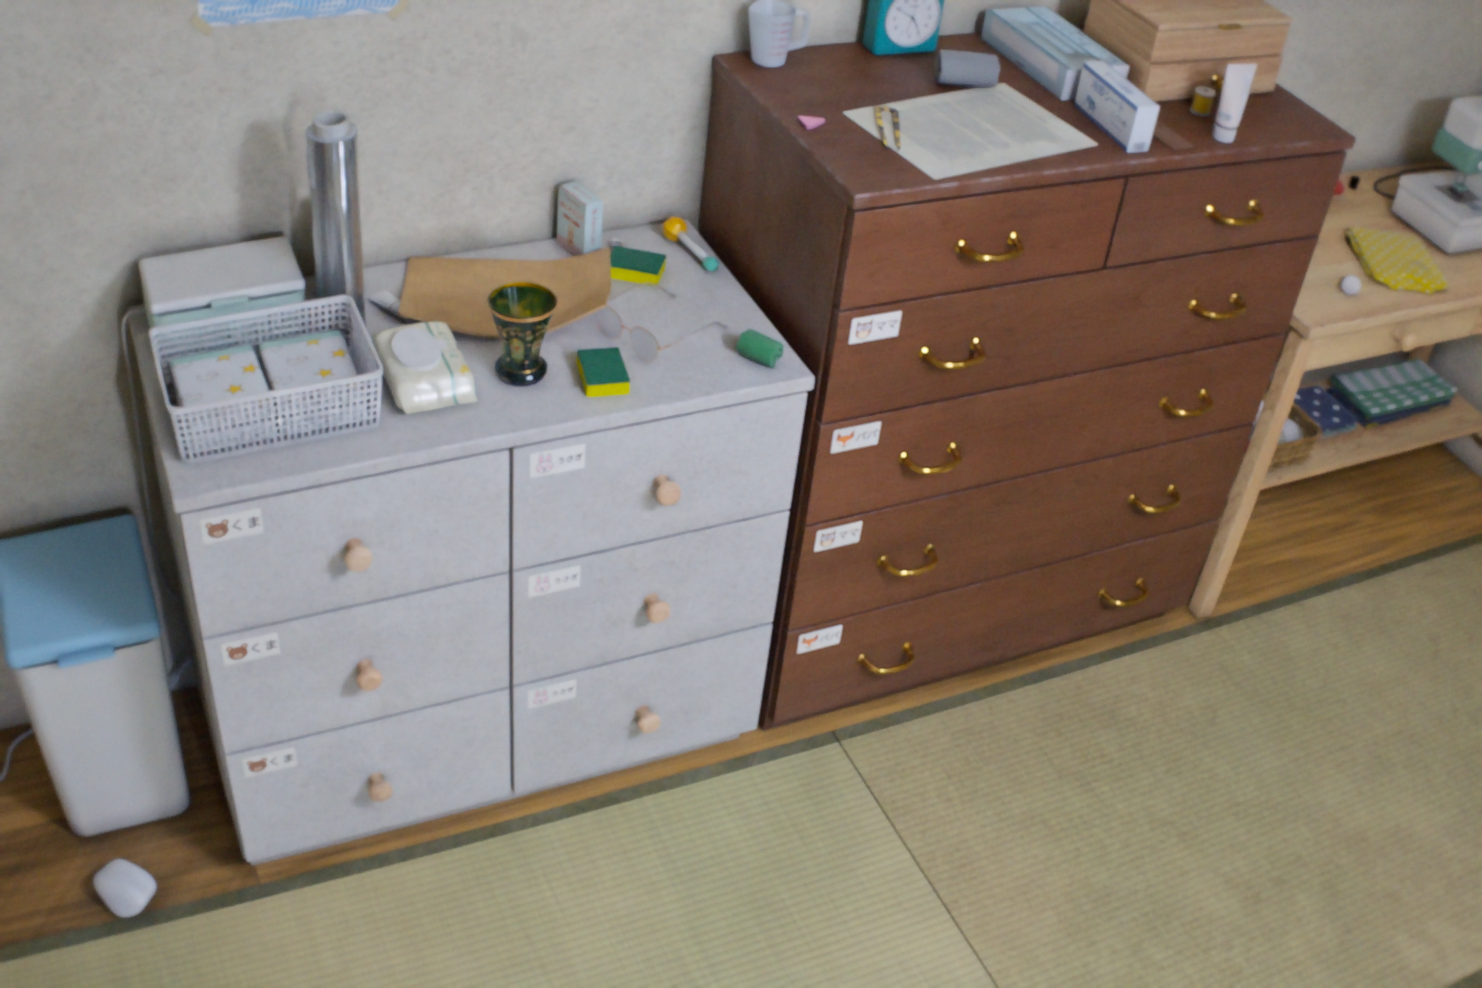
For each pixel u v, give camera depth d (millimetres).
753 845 2477
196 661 2325
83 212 2009
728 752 2631
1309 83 2855
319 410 1923
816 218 2093
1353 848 2578
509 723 2326
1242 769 2702
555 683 2313
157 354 1947
